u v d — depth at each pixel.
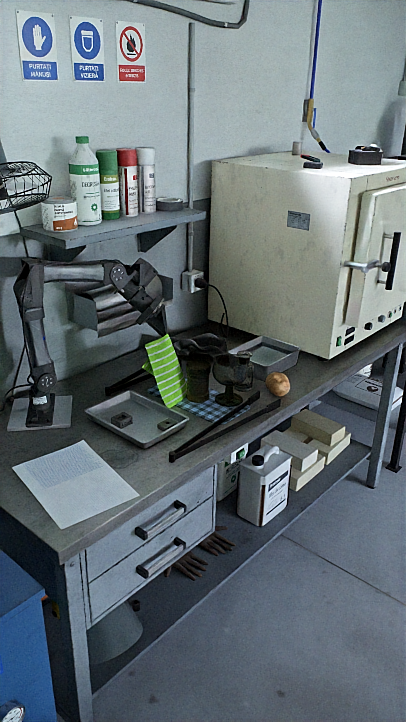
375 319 2.341
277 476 2.298
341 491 2.872
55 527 1.358
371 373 3.527
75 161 1.695
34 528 1.354
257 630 2.135
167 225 1.883
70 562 1.372
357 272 2.025
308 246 2.046
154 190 1.938
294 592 2.298
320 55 2.589
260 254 2.193
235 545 2.230
